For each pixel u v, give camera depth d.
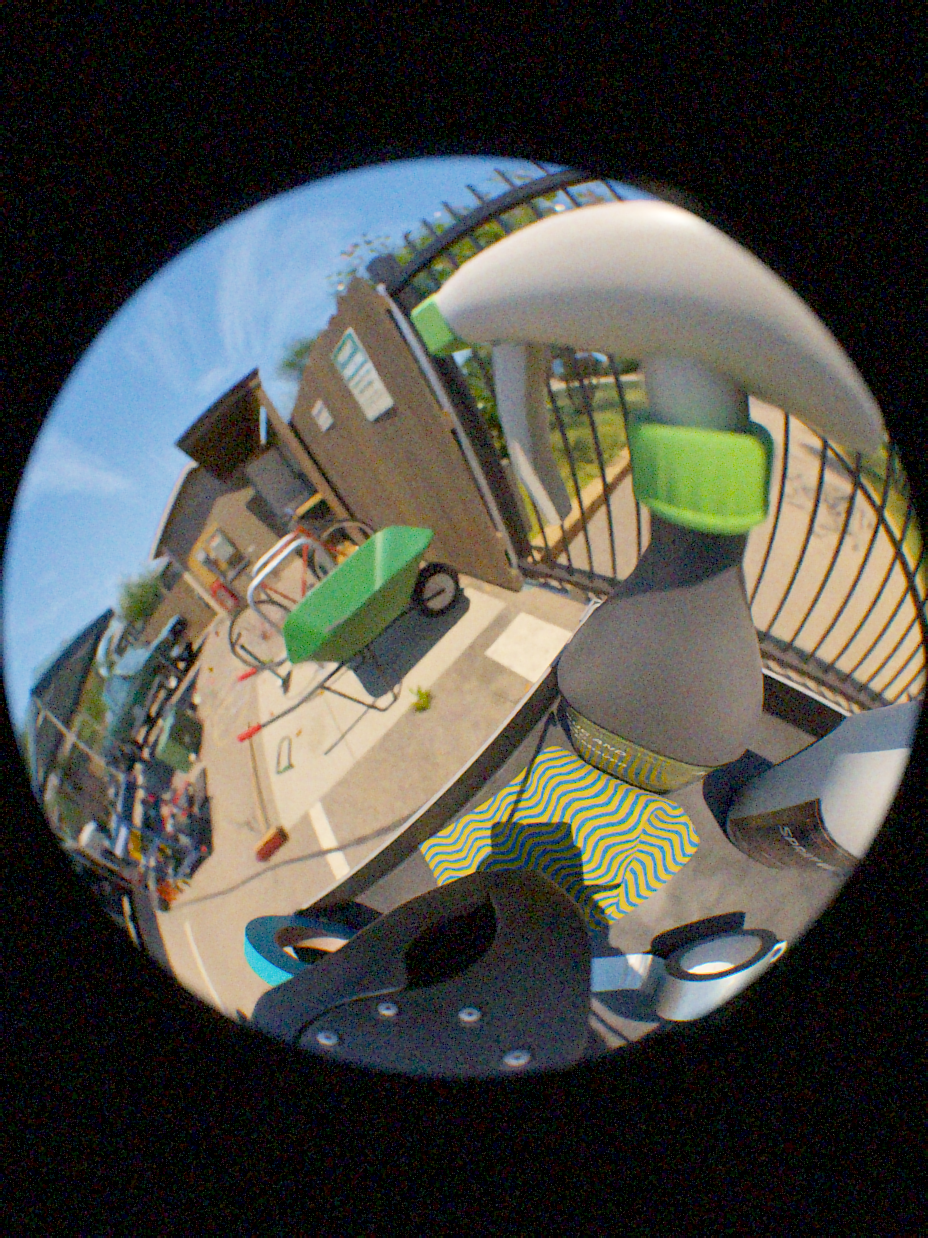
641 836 0.128
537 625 1.351
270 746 1.535
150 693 2.385
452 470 1.111
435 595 1.502
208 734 2.075
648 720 0.076
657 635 0.061
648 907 0.089
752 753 0.121
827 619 0.520
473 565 1.684
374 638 1.237
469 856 0.169
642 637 0.066
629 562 1.357
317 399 1.308
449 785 0.178
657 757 0.085
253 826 1.096
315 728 1.484
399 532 1.441
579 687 0.101
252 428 2.380
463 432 0.988
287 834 1.011
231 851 0.976
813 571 0.669
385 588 1.099
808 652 0.545
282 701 1.827
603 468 0.717
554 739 0.217
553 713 0.234
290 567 4.709
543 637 1.287
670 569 0.052
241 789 1.351
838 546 0.215
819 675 0.387
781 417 1.746
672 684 0.063
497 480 1.204
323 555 1.608
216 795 1.392
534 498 0.072
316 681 1.803
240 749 1.660
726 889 0.063
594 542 1.586
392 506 1.856
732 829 0.087
